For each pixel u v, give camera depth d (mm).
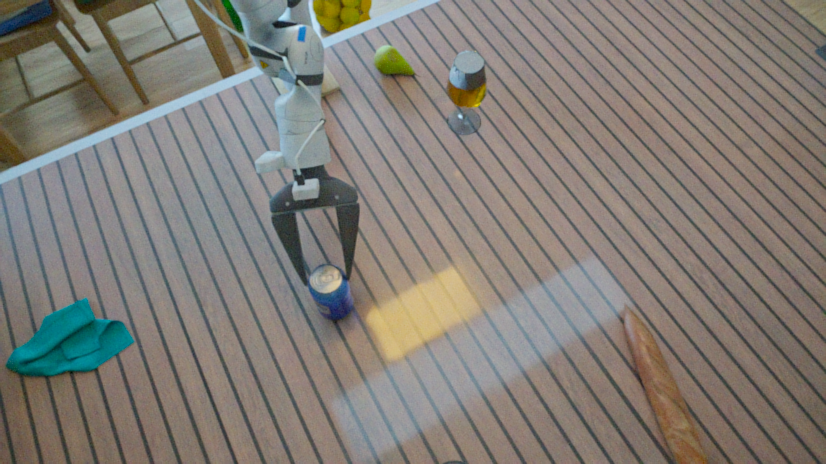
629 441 955
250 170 1227
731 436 954
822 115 1257
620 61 1344
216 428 982
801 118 1255
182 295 1097
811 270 1088
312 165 900
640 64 1338
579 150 1230
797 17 1398
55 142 2160
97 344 1053
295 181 927
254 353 1041
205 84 2274
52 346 1041
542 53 1361
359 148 1246
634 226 1142
